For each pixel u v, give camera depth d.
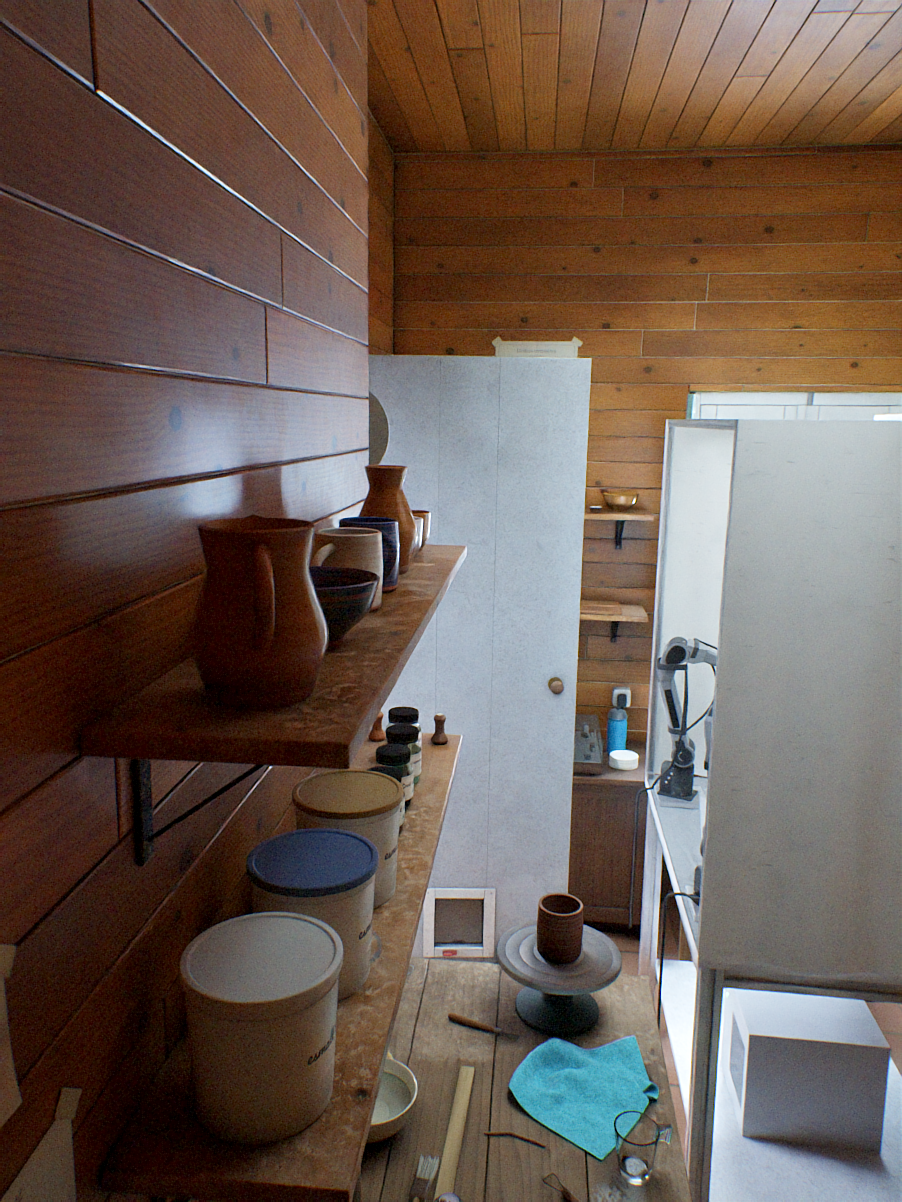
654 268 3.319
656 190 3.271
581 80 2.599
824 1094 2.138
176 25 0.824
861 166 3.194
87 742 0.680
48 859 0.650
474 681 2.963
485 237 3.356
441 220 3.360
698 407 3.409
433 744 1.709
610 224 3.306
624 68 2.510
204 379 0.918
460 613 2.919
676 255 3.304
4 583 0.583
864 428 1.603
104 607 0.717
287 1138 0.782
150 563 0.799
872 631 1.666
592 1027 1.653
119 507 0.737
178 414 0.850
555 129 3.041
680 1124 2.534
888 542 1.636
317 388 1.368
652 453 3.442
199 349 0.897
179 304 0.845
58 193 0.635
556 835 3.071
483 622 2.926
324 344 1.402
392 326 3.440
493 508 2.856
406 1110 1.366
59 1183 0.687
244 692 0.723
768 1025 2.162
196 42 0.871
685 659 2.482
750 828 1.767
